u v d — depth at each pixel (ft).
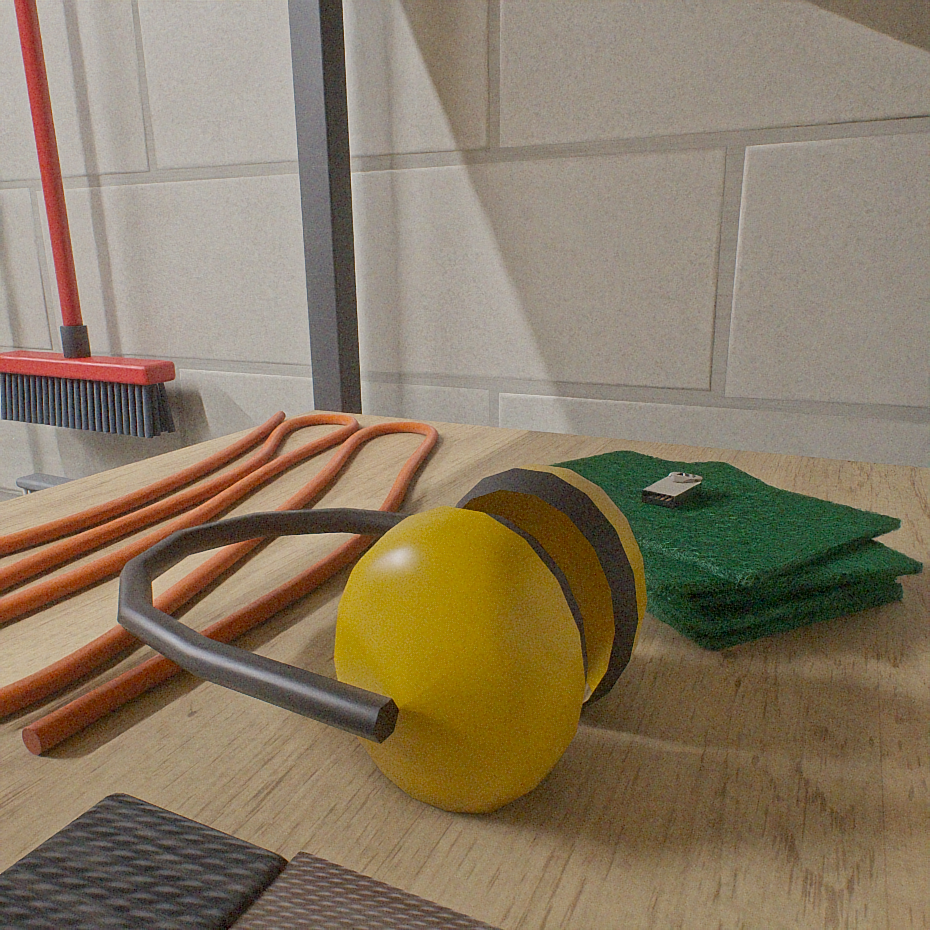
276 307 3.011
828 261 2.147
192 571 1.268
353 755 0.851
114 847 0.652
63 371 3.262
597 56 2.277
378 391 2.899
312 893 0.611
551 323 2.541
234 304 3.098
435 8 2.454
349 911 0.594
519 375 2.636
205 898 0.599
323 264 2.561
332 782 0.808
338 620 0.771
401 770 0.755
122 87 3.076
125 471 1.971
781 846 0.717
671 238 2.315
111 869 0.629
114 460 3.634
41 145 3.065
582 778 0.810
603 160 2.345
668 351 2.399
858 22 1.988
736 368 2.320
